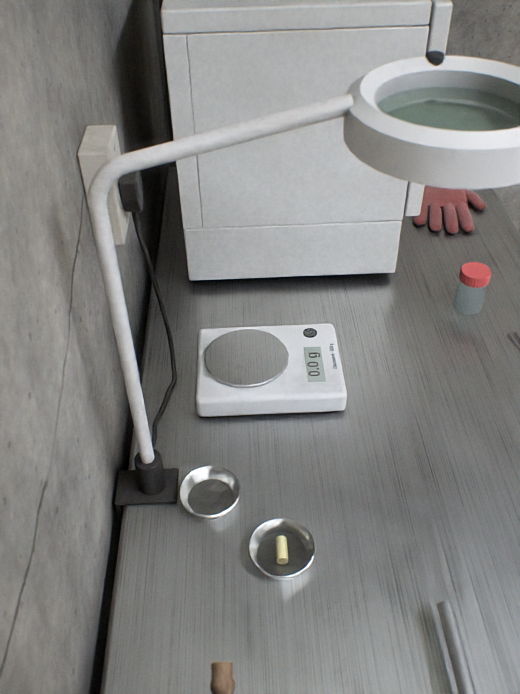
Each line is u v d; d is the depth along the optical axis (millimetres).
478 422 910
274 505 819
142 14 1301
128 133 1077
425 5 862
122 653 691
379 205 1049
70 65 717
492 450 874
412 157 487
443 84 587
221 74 909
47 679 554
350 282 1145
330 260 1113
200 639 700
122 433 923
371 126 500
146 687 666
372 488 834
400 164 495
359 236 1085
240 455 877
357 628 705
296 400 901
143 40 1300
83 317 728
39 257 580
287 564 758
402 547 774
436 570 752
